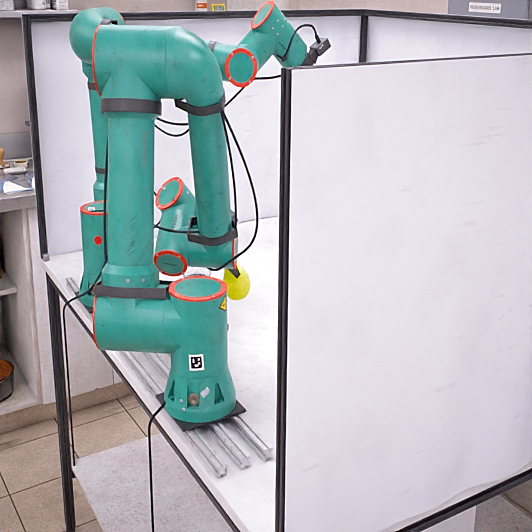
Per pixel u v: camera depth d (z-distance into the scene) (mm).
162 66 1349
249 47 1815
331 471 1104
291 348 1007
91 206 1923
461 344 1188
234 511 1237
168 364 1652
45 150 2265
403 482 1198
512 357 1261
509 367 1264
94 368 3210
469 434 1262
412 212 1067
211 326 1398
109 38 1360
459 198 1106
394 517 1206
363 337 1073
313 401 1049
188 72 1357
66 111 2277
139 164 1391
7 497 2757
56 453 3014
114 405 3356
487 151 1115
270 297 2062
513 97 1118
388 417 1142
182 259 1626
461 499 1302
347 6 3717
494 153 1125
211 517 2286
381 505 1182
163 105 2433
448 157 1077
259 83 2602
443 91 1043
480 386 1245
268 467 1347
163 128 2453
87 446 3061
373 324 1077
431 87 1029
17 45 3315
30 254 2953
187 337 1398
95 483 2433
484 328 1214
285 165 948
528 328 1261
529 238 1210
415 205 1067
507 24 2156
